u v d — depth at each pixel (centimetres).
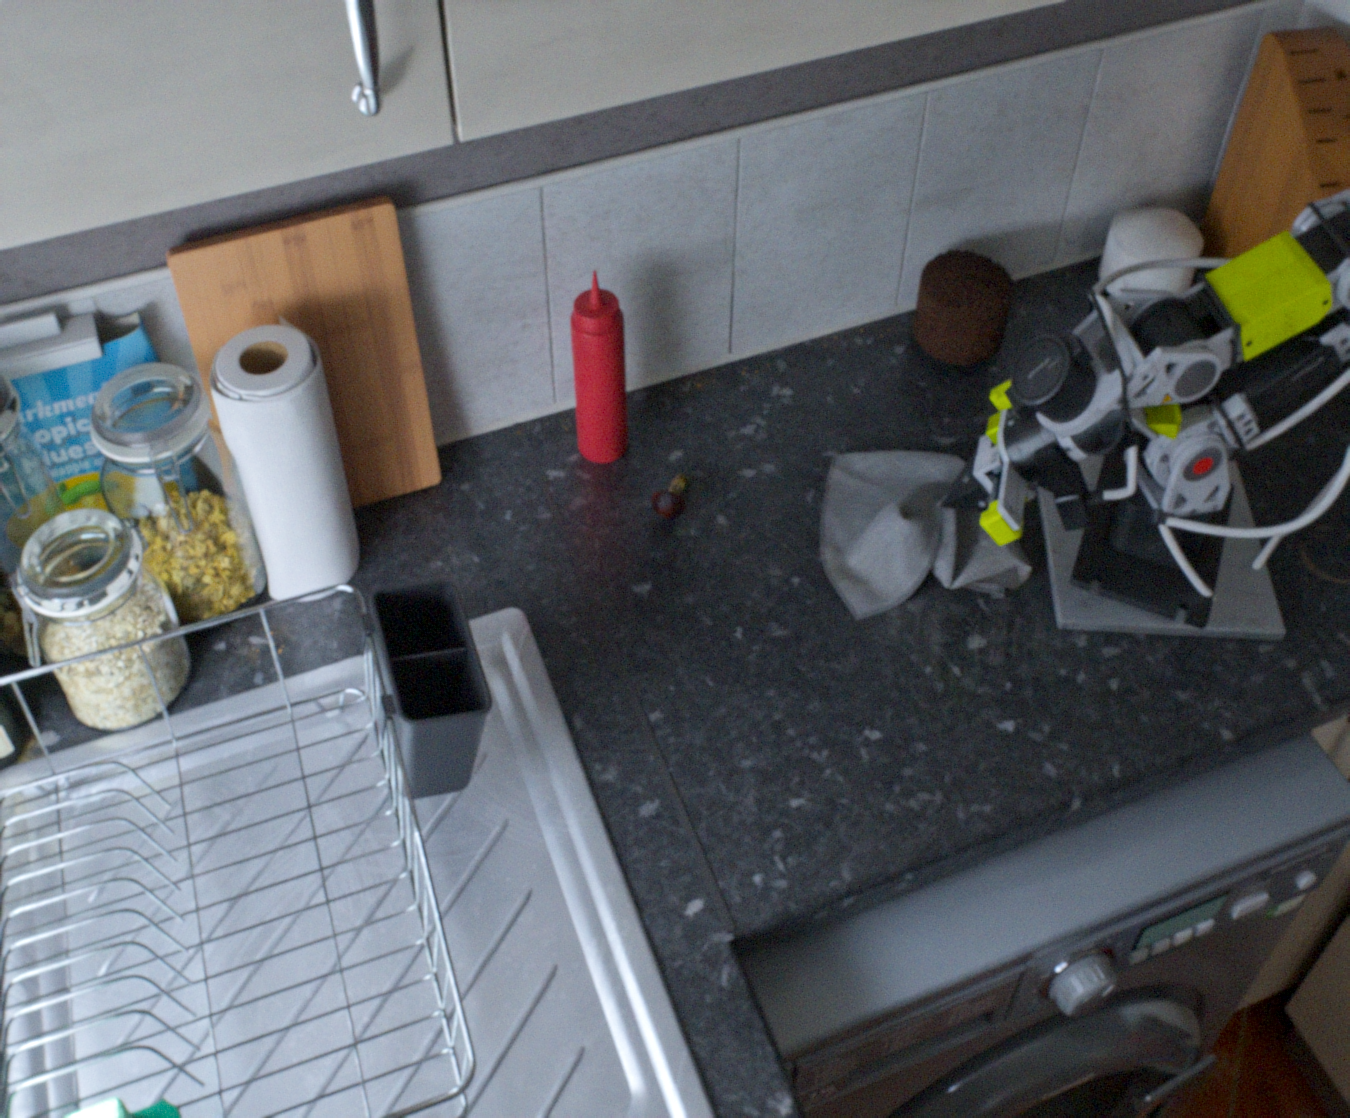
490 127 87.0
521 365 142.5
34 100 75.5
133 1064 104.5
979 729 122.0
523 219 130.9
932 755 120.3
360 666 126.2
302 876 110.7
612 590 132.2
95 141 78.2
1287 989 203.5
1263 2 148.1
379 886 110.2
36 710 123.8
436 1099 93.0
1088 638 128.2
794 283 149.2
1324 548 135.0
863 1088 124.0
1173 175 160.6
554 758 119.9
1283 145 144.4
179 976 104.1
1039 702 123.7
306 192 121.5
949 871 116.6
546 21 83.7
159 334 124.3
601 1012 106.9
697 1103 101.1
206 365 124.0
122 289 120.1
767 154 136.6
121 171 79.9
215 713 123.0
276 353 119.3
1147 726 122.1
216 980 108.7
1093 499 126.0
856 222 146.9
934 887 119.6
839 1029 112.0
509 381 143.3
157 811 118.3
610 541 136.1
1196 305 116.1
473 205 127.8
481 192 127.3
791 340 154.4
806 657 127.0
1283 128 144.1
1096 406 114.8
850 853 114.3
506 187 127.8
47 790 117.9
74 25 73.7
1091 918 117.8
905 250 152.5
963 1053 126.5
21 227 79.8
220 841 116.5
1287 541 135.6
